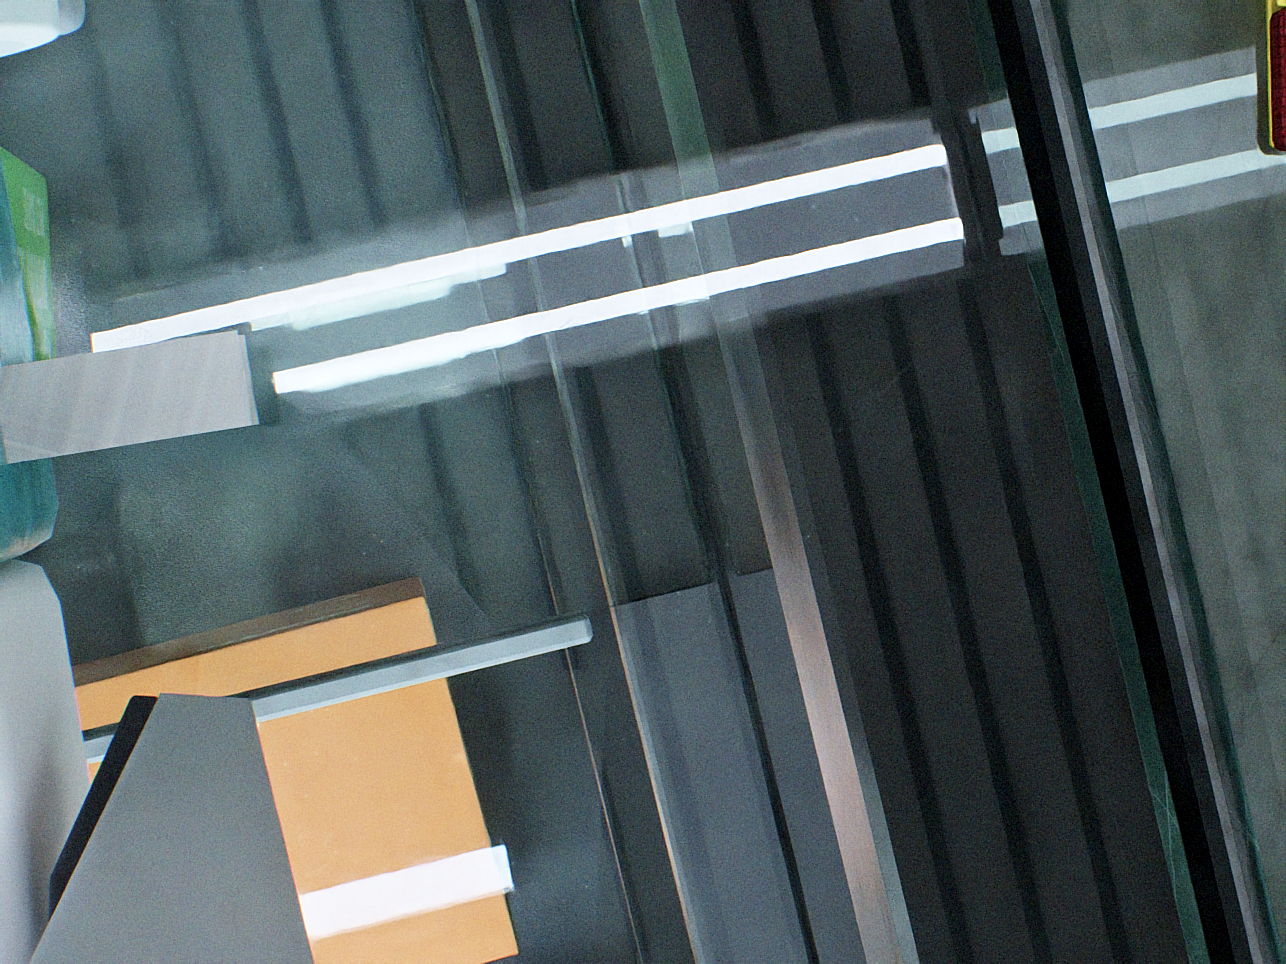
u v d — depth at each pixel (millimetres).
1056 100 272
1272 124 265
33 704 218
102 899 188
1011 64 278
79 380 218
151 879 192
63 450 218
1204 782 274
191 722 221
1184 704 274
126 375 219
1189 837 282
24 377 217
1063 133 272
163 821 202
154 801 205
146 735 218
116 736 219
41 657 227
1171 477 266
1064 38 266
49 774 220
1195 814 277
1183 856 265
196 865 195
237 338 220
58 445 218
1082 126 267
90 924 184
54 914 185
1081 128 268
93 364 218
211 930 185
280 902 191
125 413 219
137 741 216
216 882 193
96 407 218
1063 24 265
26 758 209
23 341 241
